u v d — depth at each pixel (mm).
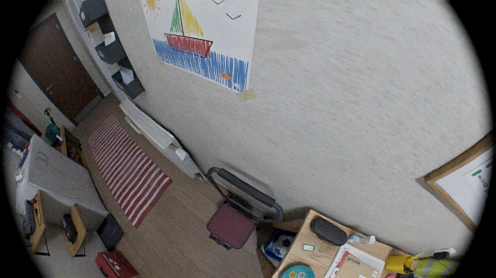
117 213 1061
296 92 189
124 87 485
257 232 1095
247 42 166
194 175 1188
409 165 135
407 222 206
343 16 85
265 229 1109
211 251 989
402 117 110
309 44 128
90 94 1801
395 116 117
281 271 337
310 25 111
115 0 180
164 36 229
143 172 1341
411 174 140
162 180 1307
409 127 109
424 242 190
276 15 120
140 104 908
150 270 812
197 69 264
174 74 328
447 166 77
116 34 315
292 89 189
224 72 233
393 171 164
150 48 291
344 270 305
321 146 238
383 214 254
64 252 333
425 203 139
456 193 69
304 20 110
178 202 1209
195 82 306
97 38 476
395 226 251
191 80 308
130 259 828
